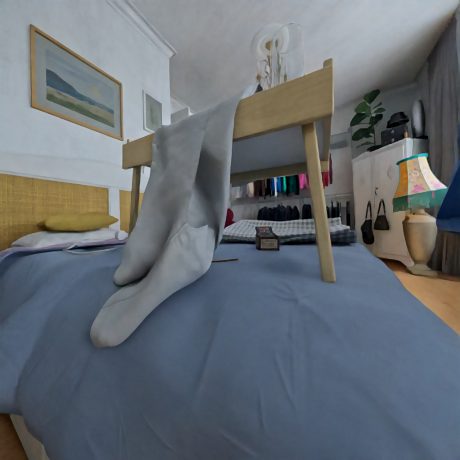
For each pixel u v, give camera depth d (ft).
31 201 4.386
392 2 7.057
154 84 7.904
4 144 4.179
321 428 0.445
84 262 1.591
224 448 0.559
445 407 0.402
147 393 0.738
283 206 14.742
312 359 0.522
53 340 1.181
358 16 7.499
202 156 1.101
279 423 0.486
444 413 0.396
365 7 7.187
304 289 0.762
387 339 0.519
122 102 6.538
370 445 0.402
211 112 1.109
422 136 9.020
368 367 0.477
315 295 0.713
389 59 9.622
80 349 1.015
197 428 0.625
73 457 0.809
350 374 0.474
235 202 18.286
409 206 8.830
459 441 0.368
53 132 4.935
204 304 0.823
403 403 0.418
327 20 7.600
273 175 1.927
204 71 9.884
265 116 0.955
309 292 0.737
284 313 0.654
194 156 1.057
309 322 0.601
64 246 2.995
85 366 0.955
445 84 7.874
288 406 0.491
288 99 0.896
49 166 4.650
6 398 1.163
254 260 1.392
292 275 0.942
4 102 4.198
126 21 6.864
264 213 15.228
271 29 7.796
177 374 0.684
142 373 0.769
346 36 8.305
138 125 7.173
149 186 1.315
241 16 7.318
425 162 7.624
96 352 0.943
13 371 1.187
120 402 0.803
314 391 0.482
